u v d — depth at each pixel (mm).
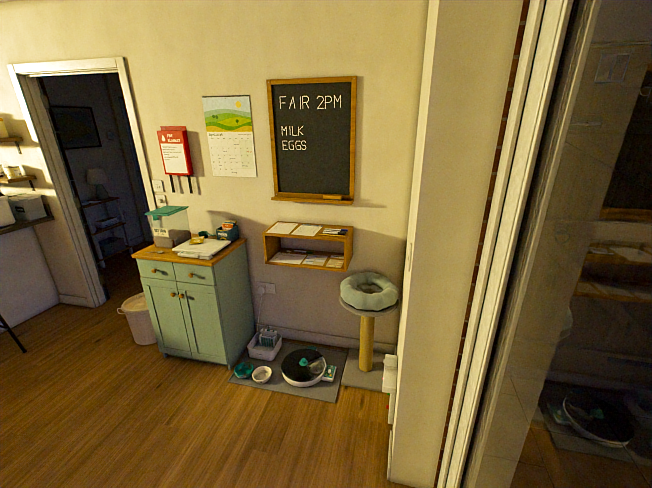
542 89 683
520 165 771
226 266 2028
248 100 1894
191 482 1509
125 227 3987
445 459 1298
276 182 2032
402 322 1560
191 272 1921
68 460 1612
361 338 2056
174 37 1868
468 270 1035
